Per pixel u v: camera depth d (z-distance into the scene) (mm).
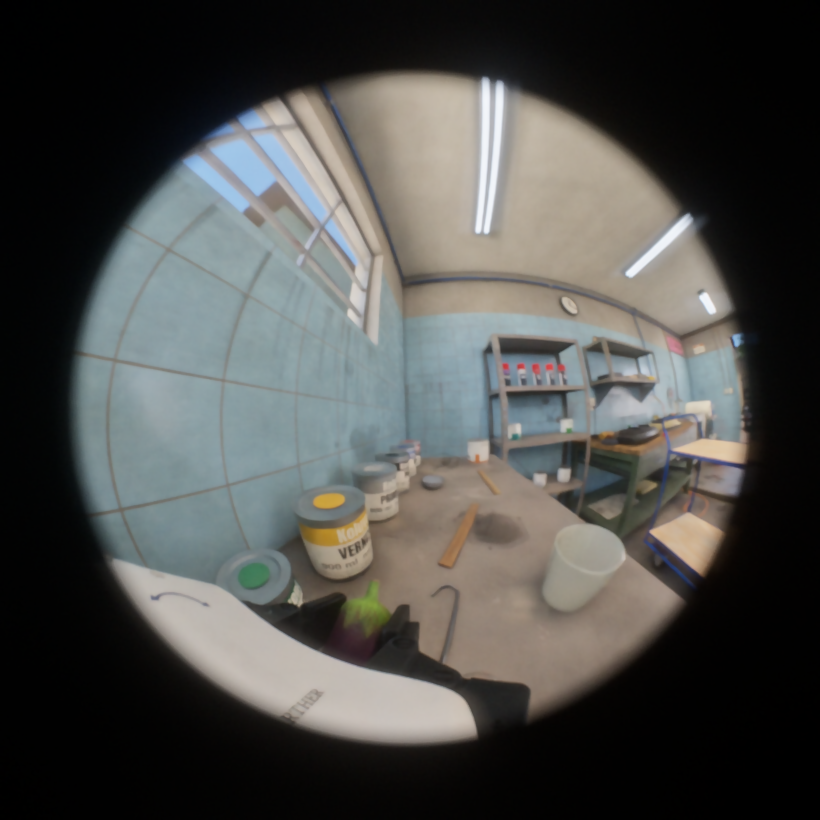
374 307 759
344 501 196
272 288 182
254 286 146
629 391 792
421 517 323
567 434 848
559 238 543
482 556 178
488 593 105
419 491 470
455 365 1256
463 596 110
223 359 126
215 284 81
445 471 648
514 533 212
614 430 849
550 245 658
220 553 66
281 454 229
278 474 214
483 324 1223
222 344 120
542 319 1100
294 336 261
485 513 305
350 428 482
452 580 141
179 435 65
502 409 886
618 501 524
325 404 370
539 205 347
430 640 54
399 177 358
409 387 1320
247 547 110
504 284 1190
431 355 1300
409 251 1053
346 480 428
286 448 242
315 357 331
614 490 675
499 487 427
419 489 485
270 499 184
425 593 123
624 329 790
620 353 823
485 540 215
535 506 277
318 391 345
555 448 1030
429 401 1281
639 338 694
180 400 69
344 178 229
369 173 306
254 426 181
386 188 437
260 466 181
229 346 132
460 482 515
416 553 206
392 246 891
